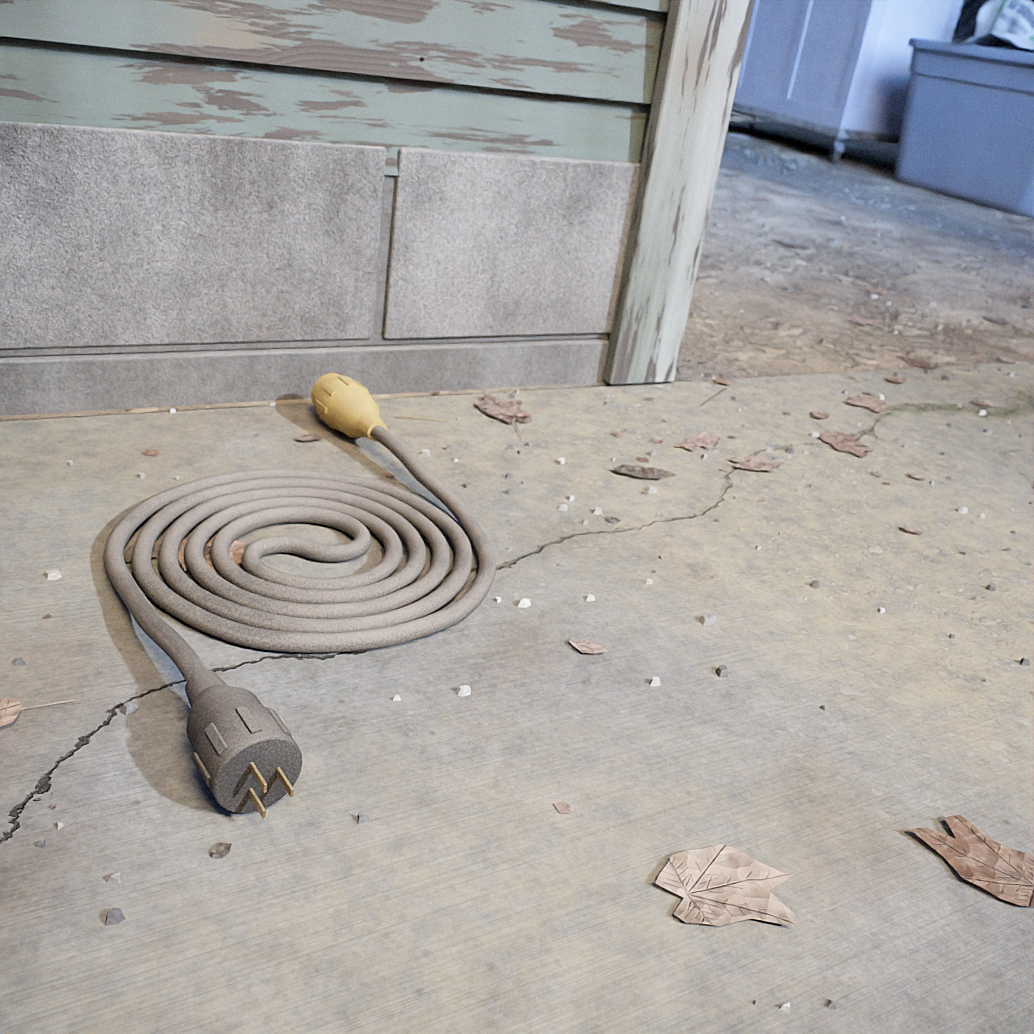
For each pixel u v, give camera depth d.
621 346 1.207
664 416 1.168
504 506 0.906
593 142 1.100
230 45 0.885
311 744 0.595
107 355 0.953
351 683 0.651
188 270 0.950
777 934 0.517
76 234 0.891
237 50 0.889
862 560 0.909
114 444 0.908
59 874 0.489
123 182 0.890
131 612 0.658
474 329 1.123
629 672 0.704
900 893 0.554
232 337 0.998
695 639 0.754
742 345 1.474
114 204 0.895
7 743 0.561
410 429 1.031
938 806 0.623
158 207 0.913
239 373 1.015
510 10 0.997
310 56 0.920
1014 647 0.809
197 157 0.910
